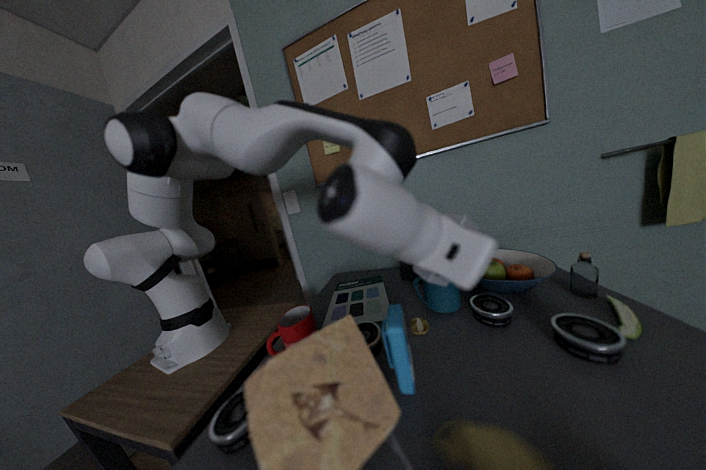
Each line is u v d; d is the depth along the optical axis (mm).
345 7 601
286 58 682
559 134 526
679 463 125
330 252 835
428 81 578
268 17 675
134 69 916
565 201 559
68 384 666
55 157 730
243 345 462
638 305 286
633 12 420
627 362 211
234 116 241
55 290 683
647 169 485
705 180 407
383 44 586
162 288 410
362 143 226
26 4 677
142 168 253
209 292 1298
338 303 536
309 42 647
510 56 508
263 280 3342
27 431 550
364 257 794
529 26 481
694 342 206
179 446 262
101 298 803
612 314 284
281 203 838
